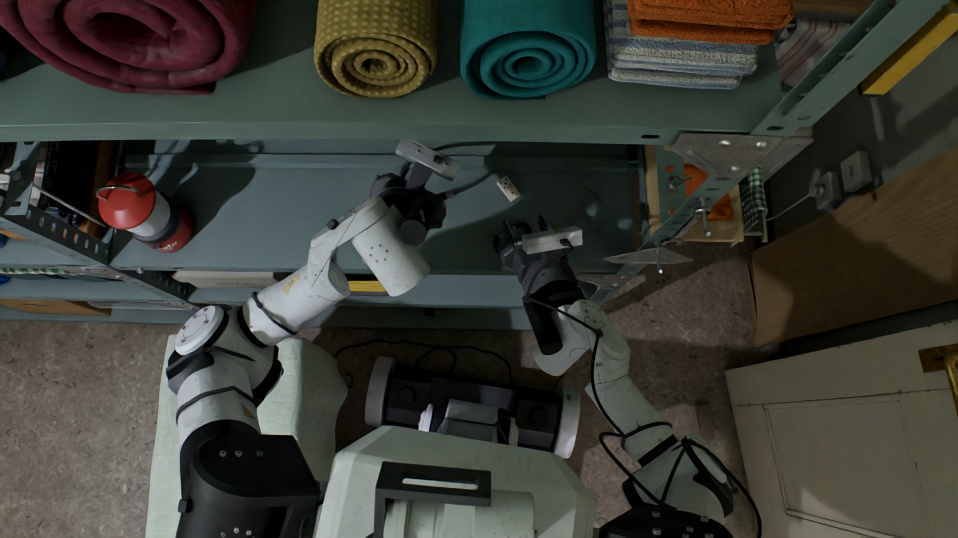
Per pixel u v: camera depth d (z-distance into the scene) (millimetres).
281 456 610
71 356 1904
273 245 1172
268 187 1199
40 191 971
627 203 1200
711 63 552
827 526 1409
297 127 600
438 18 619
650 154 1119
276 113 593
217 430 639
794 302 1733
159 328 1930
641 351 1933
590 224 1189
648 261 1019
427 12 531
